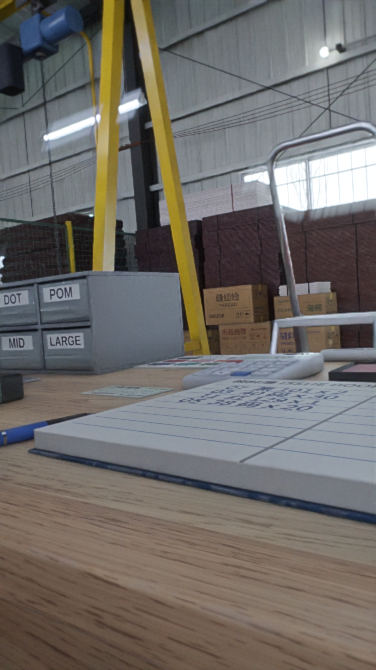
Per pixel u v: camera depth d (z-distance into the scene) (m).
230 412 0.318
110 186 2.441
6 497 0.235
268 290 5.518
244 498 0.212
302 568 0.153
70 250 5.933
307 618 0.129
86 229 6.162
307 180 6.139
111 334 0.730
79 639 0.200
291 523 0.185
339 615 0.129
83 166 8.269
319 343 4.761
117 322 0.740
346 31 5.745
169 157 2.823
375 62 5.596
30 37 2.985
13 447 0.329
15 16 7.857
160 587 0.149
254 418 0.296
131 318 0.765
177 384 0.557
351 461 0.205
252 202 5.727
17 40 3.053
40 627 0.214
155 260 6.392
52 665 0.212
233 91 6.615
